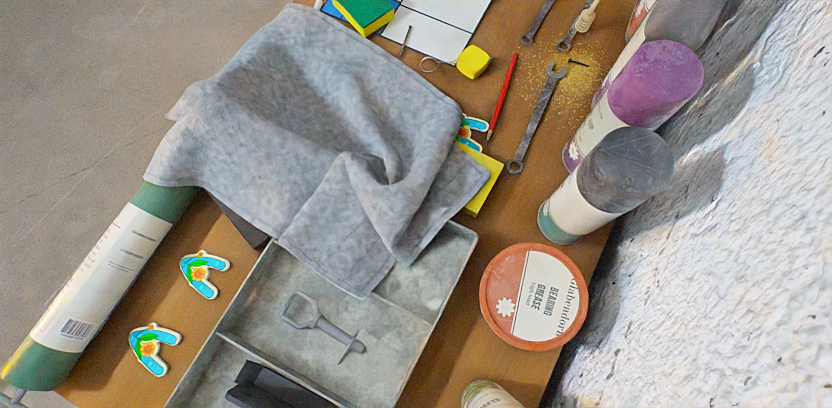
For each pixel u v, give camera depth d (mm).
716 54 534
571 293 421
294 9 611
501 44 604
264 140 479
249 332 492
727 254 305
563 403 462
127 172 1459
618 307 443
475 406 366
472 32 607
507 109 575
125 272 477
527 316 415
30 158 1477
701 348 285
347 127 563
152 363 482
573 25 606
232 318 488
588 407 398
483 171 522
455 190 514
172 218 504
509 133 565
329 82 574
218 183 502
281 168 494
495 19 617
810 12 359
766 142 331
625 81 374
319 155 501
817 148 272
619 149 340
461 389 475
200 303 505
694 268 343
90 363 487
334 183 498
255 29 1621
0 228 1406
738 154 363
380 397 471
